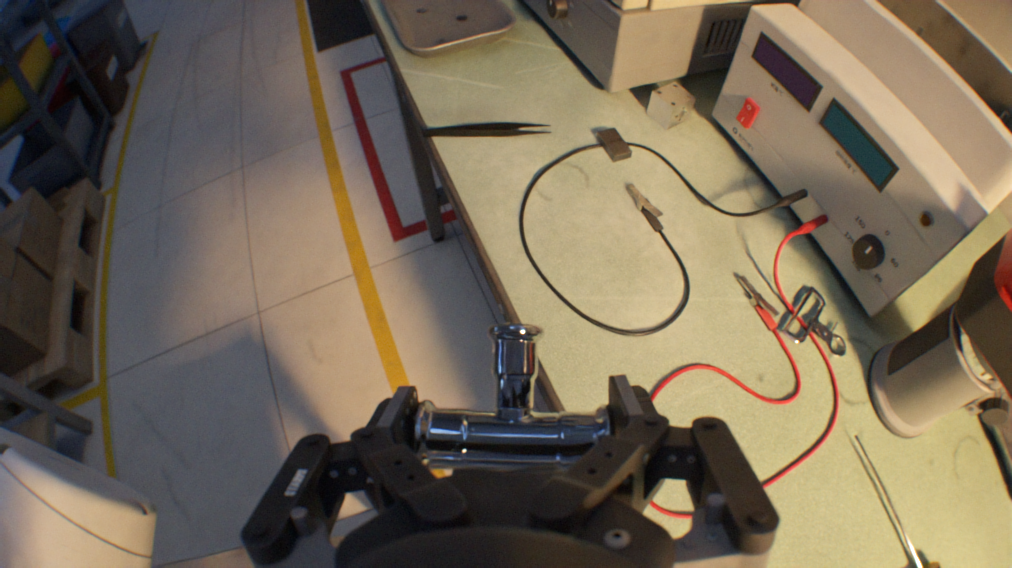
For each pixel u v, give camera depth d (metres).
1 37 0.696
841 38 0.332
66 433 0.946
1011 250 0.190
